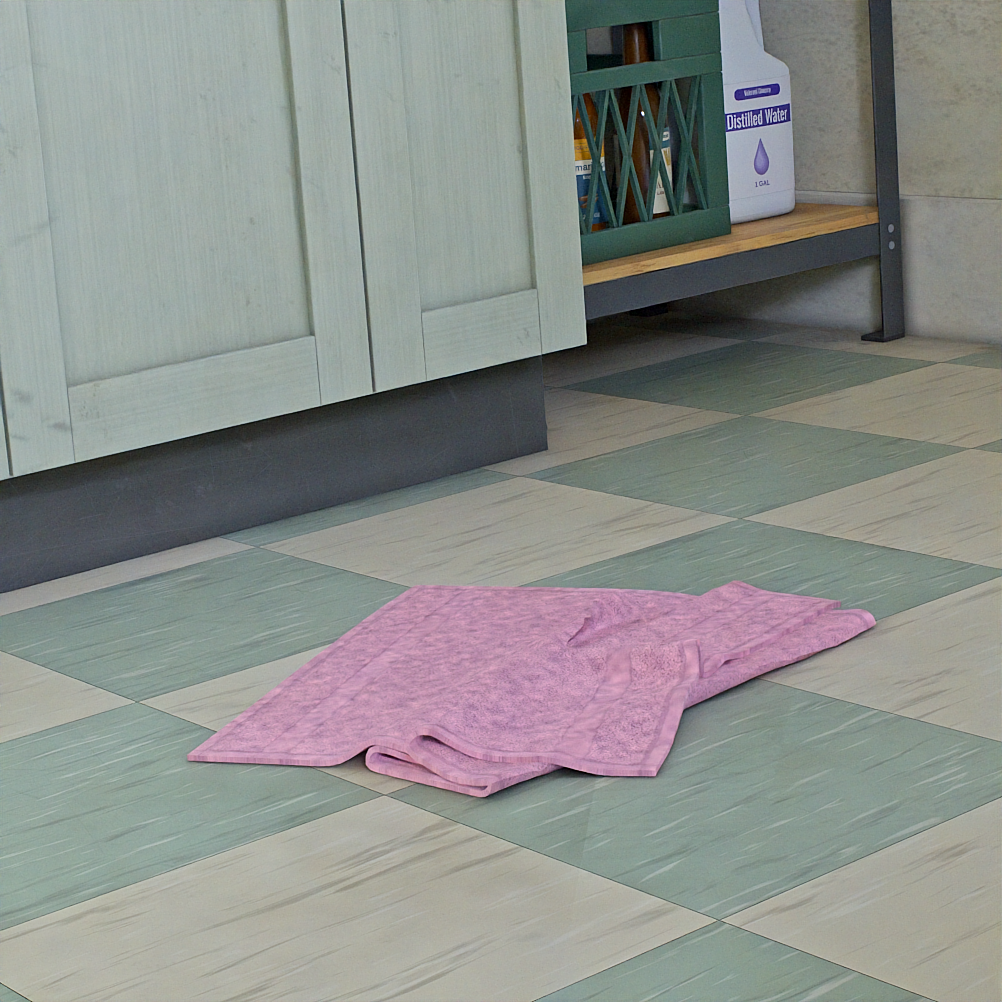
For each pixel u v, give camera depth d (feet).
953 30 9.283
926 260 9.508
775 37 10.008
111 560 7.225
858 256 9.432
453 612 6.373
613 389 9.134
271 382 7.216
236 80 7.065
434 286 7.585
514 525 7.270
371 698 5.731
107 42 6.793
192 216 7.020
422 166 7.508
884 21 9.374
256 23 7.086
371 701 5.709
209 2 6.982
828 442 7.973
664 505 7.348
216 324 7.108
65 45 6.714
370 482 7.783
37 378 6.737
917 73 9.457
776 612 6.033
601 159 8.958
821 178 9.946
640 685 5.562
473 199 7.644
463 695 5.549
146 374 6.951
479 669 5.857
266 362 7.198
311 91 7.197
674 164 9.501
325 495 7.680
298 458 7.602
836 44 9.756
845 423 8.226
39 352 6.732
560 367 9.654
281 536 7.385
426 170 7.519
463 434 7.997
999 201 9.215
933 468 7.505
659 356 9.699
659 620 6.019
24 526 7.035
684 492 7.484
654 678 5.567
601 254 8.798
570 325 7.909
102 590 6.951
